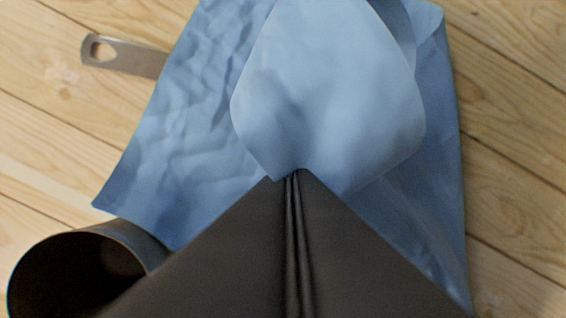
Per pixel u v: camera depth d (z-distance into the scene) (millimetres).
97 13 301
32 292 231
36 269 231
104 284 292
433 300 53
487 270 345
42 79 301
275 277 58
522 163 341
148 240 261
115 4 302
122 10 303
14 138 302
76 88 304
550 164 343
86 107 306
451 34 327
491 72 333
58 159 306
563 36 336
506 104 336
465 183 338
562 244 350
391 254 65
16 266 212
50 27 299
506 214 343
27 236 309
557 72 338
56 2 298
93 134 307
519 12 331
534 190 344
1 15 295
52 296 246
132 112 309
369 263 62
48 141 305
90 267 290
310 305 52
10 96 300
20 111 301
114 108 307
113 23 303
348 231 73
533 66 336
